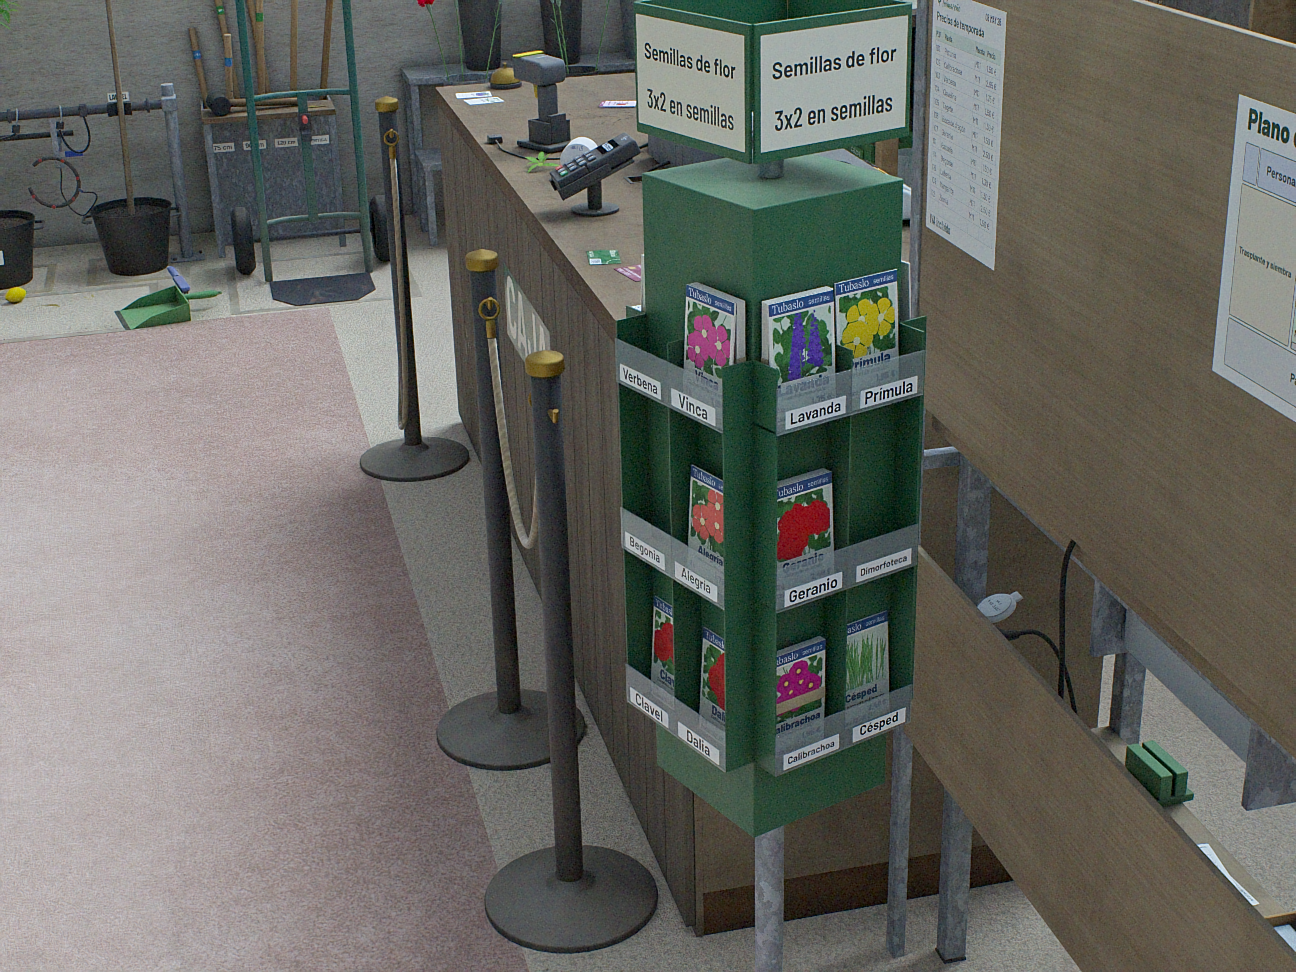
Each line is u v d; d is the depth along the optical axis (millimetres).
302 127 6052
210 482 4598
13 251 6177
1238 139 1594
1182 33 1664
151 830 3163
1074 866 2110
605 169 3353
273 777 3312
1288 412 1569
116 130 6616
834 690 1831
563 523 2673
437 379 5261
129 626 3879
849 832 2845
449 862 3054
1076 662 2826
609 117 4200
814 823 2822
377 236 6281
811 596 1745
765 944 2044
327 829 3153
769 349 1643
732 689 1777
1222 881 1779
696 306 1686
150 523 4374
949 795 2668
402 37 6737
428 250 6522
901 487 1804
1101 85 1827
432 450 4670
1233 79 1591
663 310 1765
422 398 5119
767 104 1571
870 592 1843
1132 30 1753
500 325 4001
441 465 4613
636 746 3059
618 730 3201
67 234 6713
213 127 6485
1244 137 1584
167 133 6327
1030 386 2076
